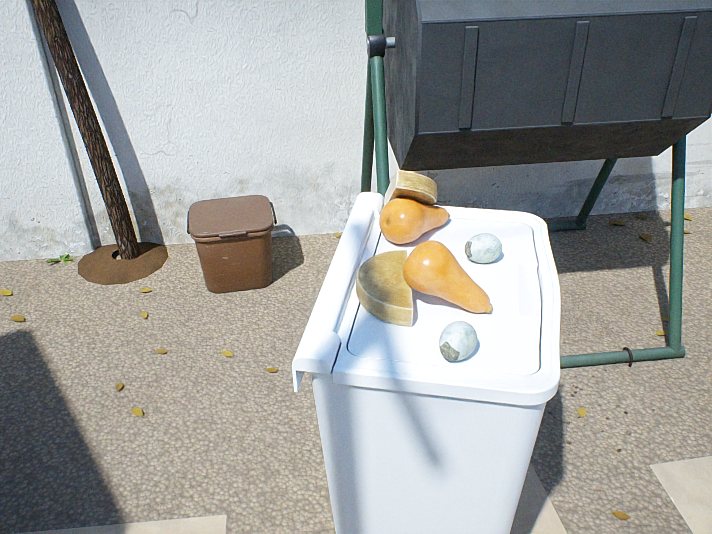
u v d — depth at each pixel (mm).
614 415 1475
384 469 869
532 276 940
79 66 1769
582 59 1246
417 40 1201
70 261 2013
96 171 1813
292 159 1978
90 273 1943
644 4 1221
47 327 1755
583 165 2097
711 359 1619
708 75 1299
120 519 1275
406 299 837
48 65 1764
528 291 906
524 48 1230
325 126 1934
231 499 1308
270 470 1365
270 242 1821
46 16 1608
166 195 1995
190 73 1810
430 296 890
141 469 1371
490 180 2089
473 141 1358
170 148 1918
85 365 1632
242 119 1895
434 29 1193
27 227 1968
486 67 1241
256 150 1950
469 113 1279
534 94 1280
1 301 1852
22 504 1305
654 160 2116
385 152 1465
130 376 1598
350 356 793
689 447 1399
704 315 1759
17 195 1911
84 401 1532
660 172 2142
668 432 1433
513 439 794
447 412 786
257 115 1894
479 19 1192
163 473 1362
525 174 2092
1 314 1804
